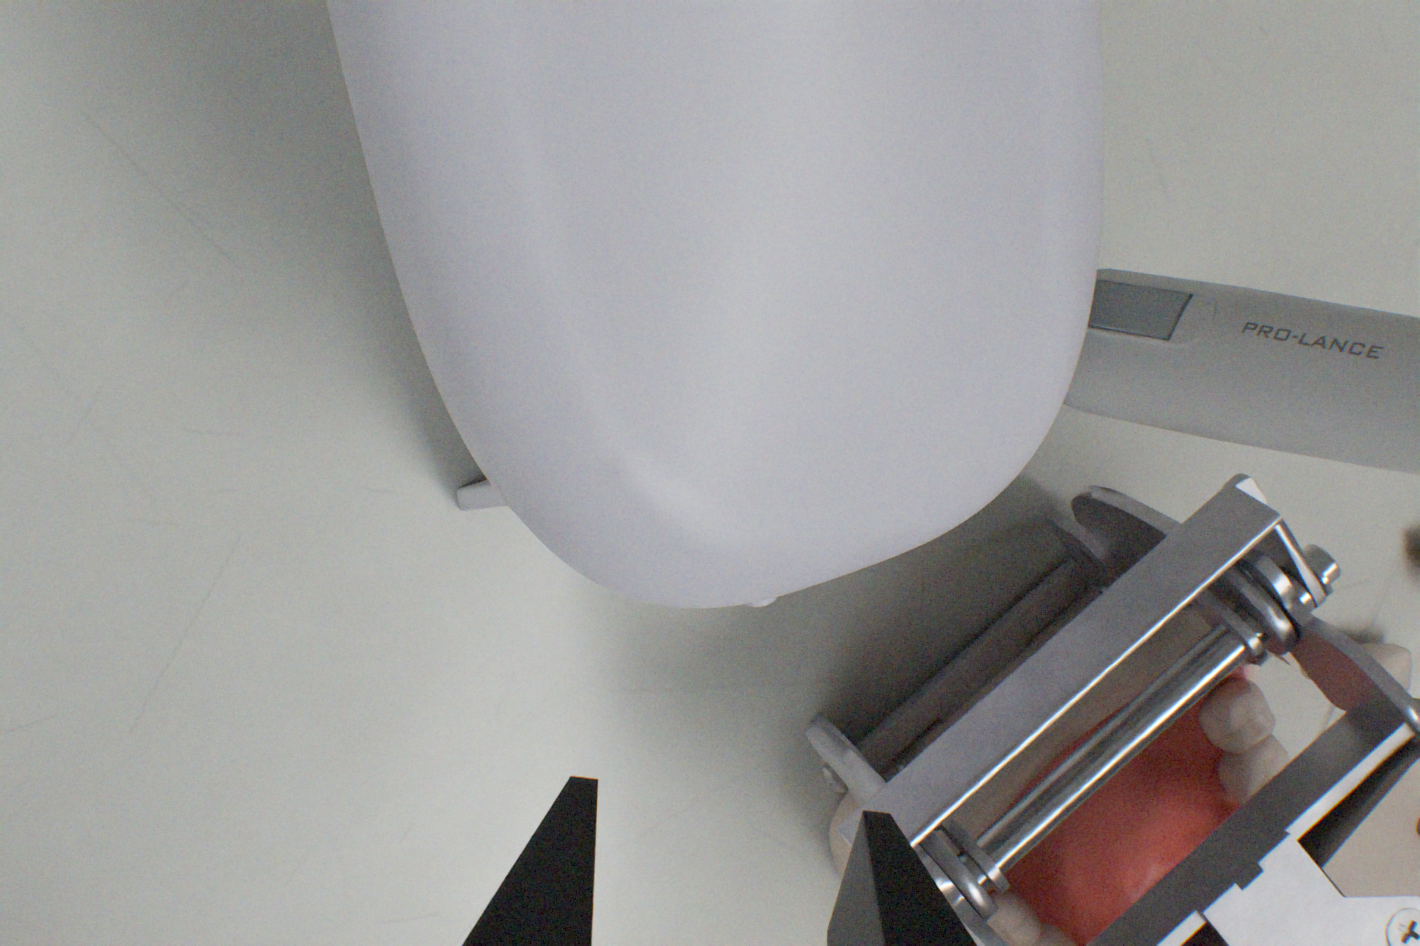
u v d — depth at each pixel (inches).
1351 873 9.28
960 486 8.25
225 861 10.30
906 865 4.15
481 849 10.88
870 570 11.28
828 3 7.16
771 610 11.11
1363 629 12.93
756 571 8.03
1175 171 11.19
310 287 9.48
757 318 7.51
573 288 7.27
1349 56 11.40
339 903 10.64
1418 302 12.20
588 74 6.98
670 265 7.32
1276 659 12.72
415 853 10.72
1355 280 11.95
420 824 10.68
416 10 6.82
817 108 7.29
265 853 10.37
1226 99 11.17
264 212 9.28
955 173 7.65
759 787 11.48
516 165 7.04
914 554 11.36
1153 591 9.59
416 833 10.69
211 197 9.16
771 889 11.75
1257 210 11.50
